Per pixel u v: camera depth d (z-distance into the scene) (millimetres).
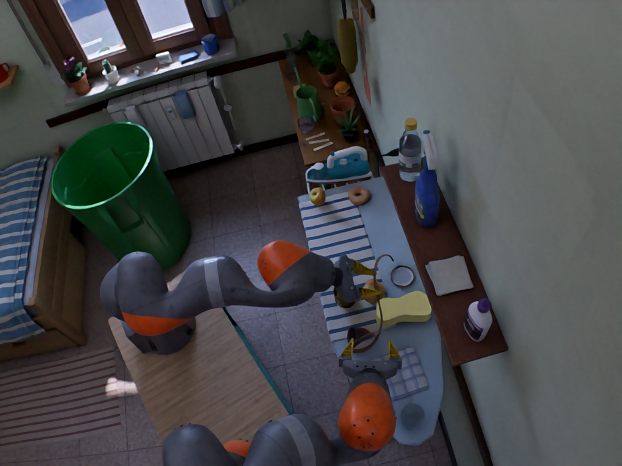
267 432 916
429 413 1459
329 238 1876
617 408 632
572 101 602
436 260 1255
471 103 978
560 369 825
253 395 1708
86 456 2331
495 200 985
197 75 2746
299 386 2444
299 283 1197
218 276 1193
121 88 2562
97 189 2839
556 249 758
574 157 636
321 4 2592
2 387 2606
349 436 988
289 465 872
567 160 658
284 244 1238
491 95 867
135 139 2704
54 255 2629
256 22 2605
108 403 2494
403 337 1615
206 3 2146
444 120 1188
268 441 896
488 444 1444
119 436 2384
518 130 795
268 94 3045
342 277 1339
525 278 917
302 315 2669
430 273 1234
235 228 3063
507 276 1014
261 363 2540
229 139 3118
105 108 2818
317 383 2441
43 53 2410
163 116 2846
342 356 1258
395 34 1419
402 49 1391
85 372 2615
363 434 968
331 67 2481
